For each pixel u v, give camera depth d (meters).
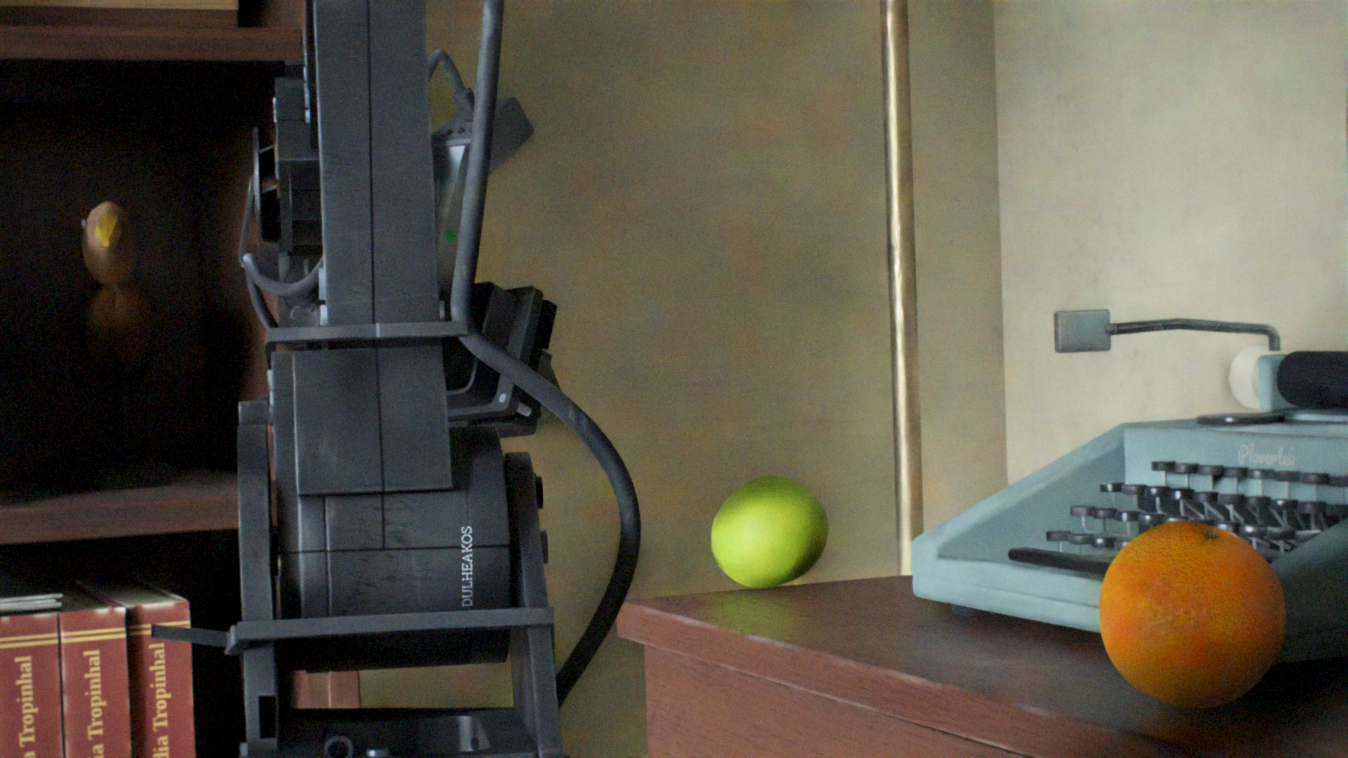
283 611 0.665
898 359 1.887
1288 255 1.828
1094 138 2.054
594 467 2.040
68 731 1.566
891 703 1.141
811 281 2.120
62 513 1.534
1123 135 2.016
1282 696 1.035
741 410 2.094
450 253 1.282
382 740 0.695
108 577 1.852
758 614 1.359
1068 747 1.005
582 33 2.030
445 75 1.982
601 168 2.038
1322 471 1.211
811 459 2.123
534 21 2.012
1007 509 1.338
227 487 1.646
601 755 2.046
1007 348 2.195
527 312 1.270
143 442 1.861
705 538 2.082
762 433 2.103
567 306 2.028
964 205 2.181
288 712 0.712
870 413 2.146
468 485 0.675
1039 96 2.129
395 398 0.680
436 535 0.668
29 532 1.526
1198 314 1.933
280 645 1.709
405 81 0.709
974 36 2.183
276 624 0.652
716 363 2.084
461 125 1.306
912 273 1.886
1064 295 2.107
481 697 2.002
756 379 2.100
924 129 2.164
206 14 1.658
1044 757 1.023
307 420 0.674
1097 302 2.061
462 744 0.698
